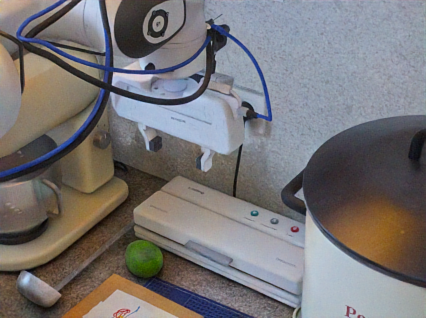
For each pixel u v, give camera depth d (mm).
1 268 1509
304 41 1387
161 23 893
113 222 1651
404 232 878
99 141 1599
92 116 823
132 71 847
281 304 1440
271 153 1555
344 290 928
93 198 1661
